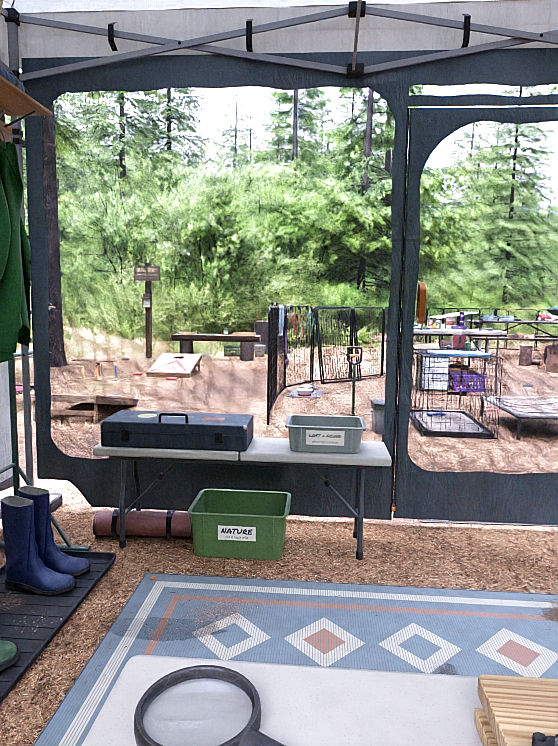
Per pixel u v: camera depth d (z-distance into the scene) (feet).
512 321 35.159
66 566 6.502
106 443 7.156
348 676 1.357
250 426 7.371
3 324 6.153
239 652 5.156
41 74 7.770
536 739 0.925
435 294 61.128
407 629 5.564
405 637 5.428
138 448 7.126
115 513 7.564
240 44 7.693
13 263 6.174
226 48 7.581
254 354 35.449
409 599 6.134
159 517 7.557
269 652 5.162
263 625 5.595
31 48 7.914
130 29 7.779
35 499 6.414
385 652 5.186
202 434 7.040
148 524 7.507
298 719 1.214
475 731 1.188
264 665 1.394
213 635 5.414
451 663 5.040
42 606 5.879
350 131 57.257
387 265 51.578
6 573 6.207
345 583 6.470
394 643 5.328
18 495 6.448
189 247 44.376
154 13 7.706
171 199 46.384
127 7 7.663
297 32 7.607
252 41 7.690
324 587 6.370
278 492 7.802
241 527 6.989
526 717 1.056
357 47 7.592
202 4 7.577
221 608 5.897
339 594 6.218
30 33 7.882
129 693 1.286
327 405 18.030
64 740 4.087
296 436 7.004
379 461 6.875
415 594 6.243
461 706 1.261
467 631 5.546
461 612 5.890
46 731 4.175
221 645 5.257
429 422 14.737
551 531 8.098
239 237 41.132
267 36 7.650
